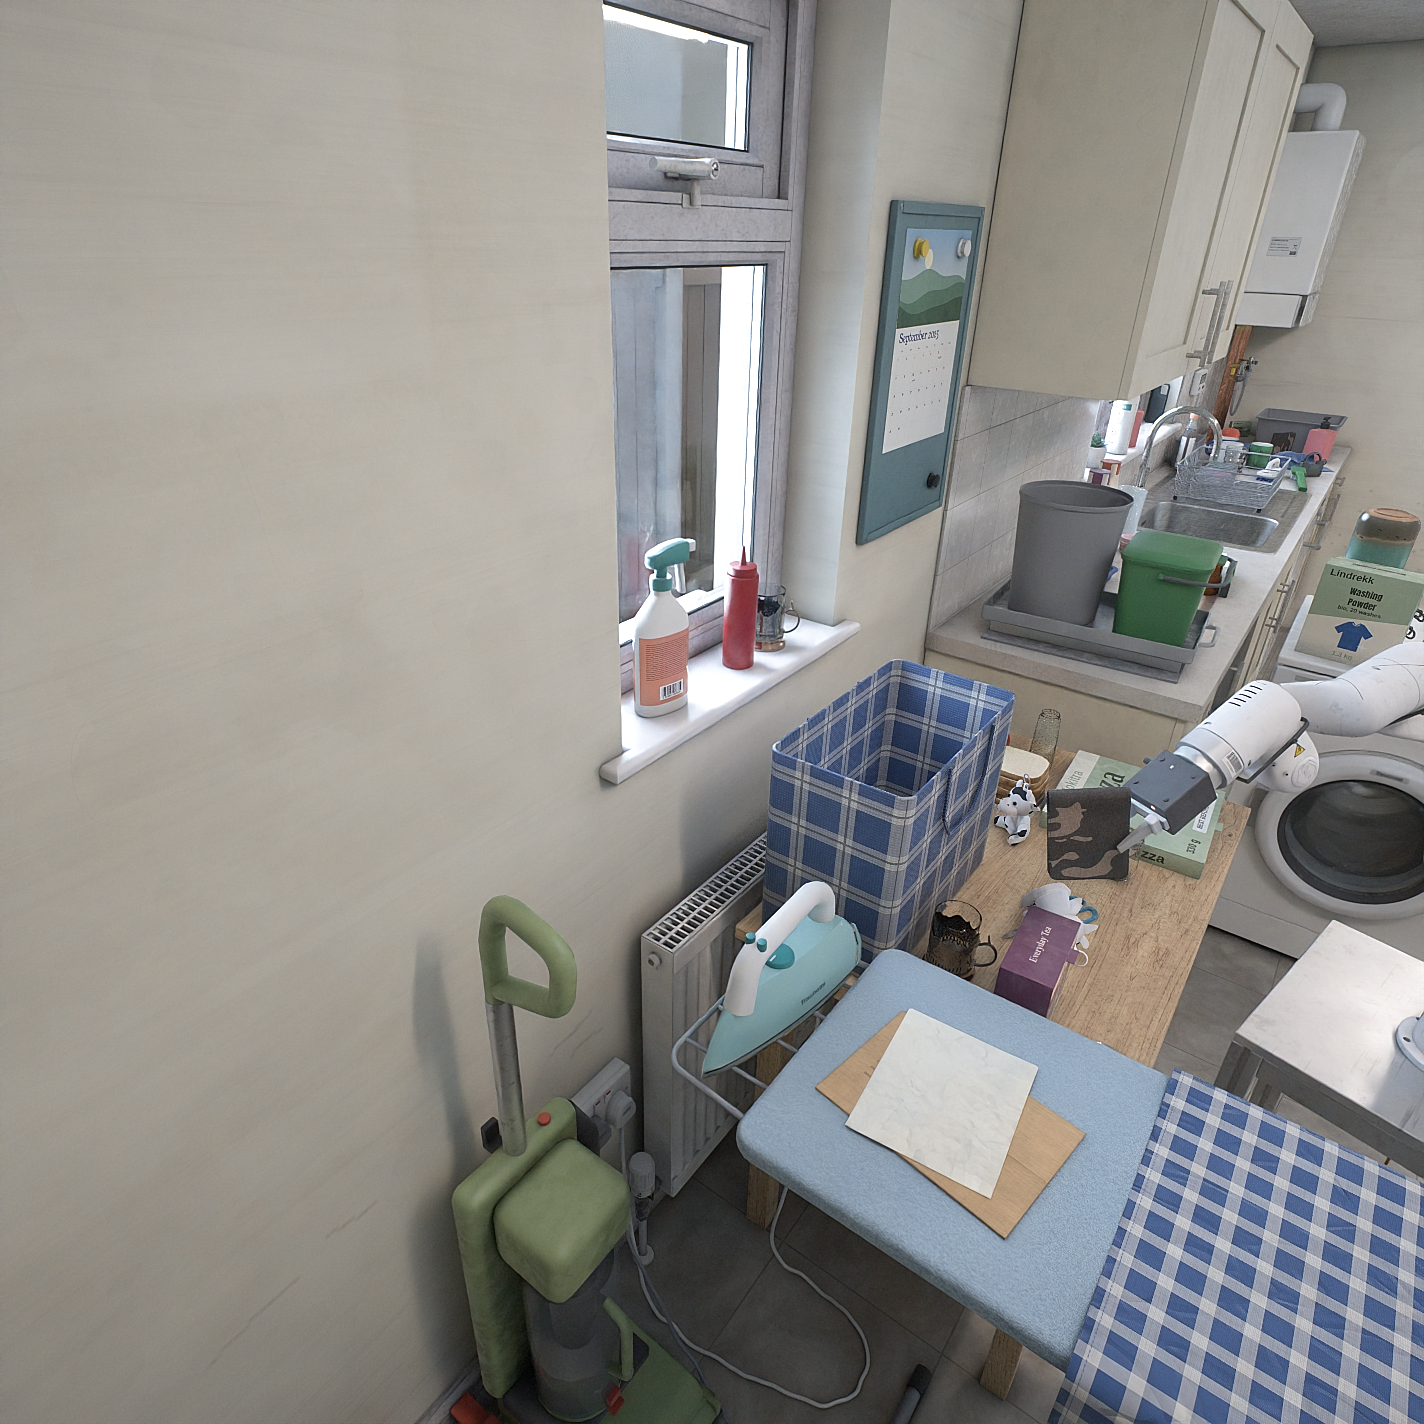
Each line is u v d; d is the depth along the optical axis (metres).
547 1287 1.119
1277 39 1.821
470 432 0.913
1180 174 1.549
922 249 1.499
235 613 0.773
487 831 1.111
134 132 0.616
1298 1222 0.893
